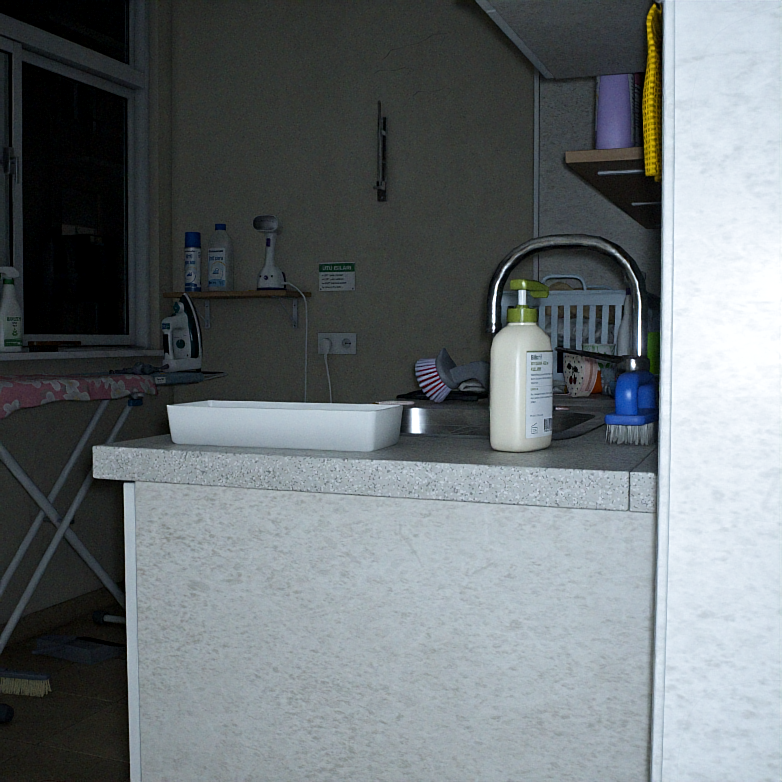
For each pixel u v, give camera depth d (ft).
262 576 3.641
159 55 13.398
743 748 2.250
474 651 3.368
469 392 7.098
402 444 3.872
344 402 13.023
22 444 11.137
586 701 3.240
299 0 12.951
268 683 3.657
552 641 3.270
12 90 11.088
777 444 2.192
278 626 3.629
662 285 2.288
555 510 3.244
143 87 13.333
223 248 12.948
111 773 7.742
